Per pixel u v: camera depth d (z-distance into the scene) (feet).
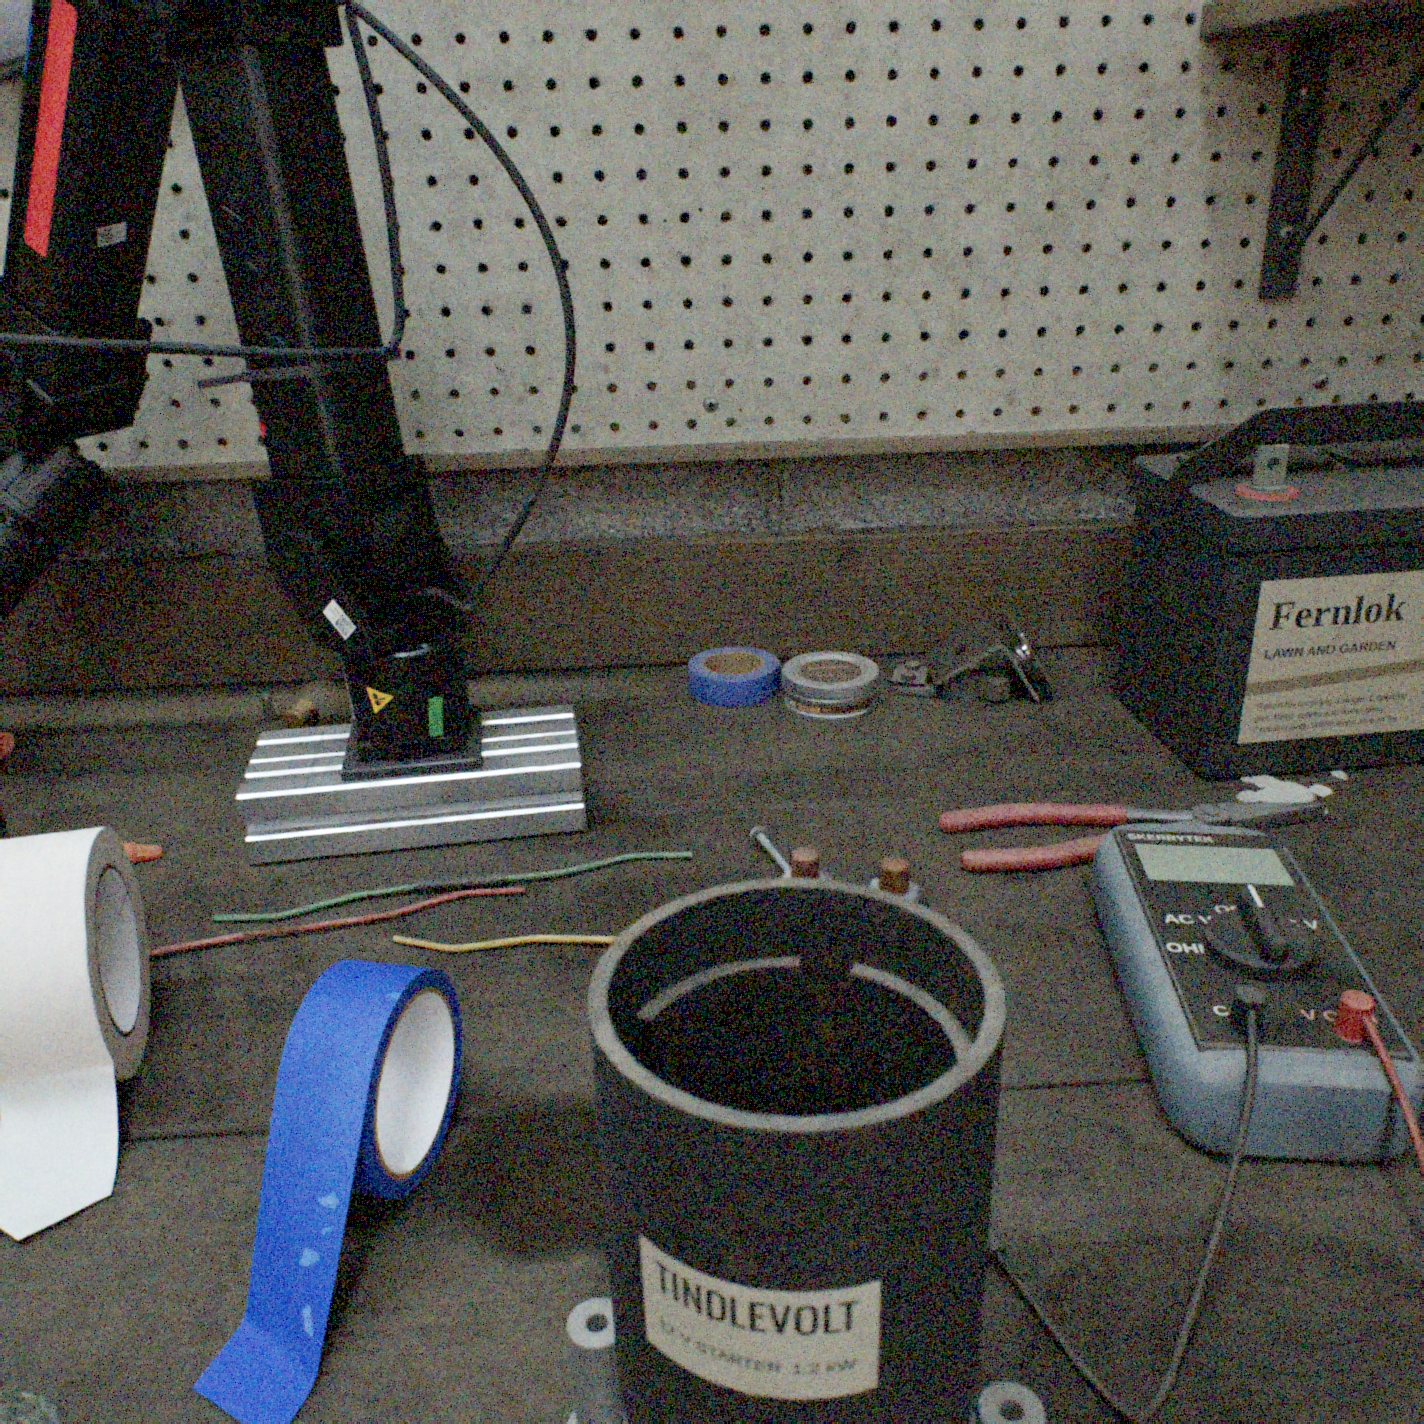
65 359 2.176
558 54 2.473
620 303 2.664
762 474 2.909
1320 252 2.697
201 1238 1.420
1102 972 1.822
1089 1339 1.271
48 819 2.333
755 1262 0.822
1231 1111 1.450
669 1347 0.894
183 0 1.719
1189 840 1.888
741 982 1.041
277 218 1.854
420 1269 1.373
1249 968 1.574
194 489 2.857
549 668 2.916
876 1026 1.037
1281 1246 1.369
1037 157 2.593
